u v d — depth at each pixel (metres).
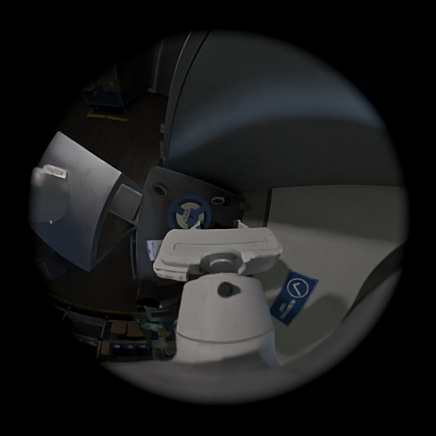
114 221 0.697
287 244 0.291
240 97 0.065
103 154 0.466
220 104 0.083
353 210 0.105
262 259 0.098
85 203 0.100
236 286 0.054
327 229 0.176
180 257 0.103
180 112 0.098
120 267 0.724
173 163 0.314
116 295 0.607
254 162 0.233
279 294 0.246
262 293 0.056
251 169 0.276
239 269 0.120
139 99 0.437
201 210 0.351
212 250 0.103
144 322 0.240
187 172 0.395
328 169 0.123
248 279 0.061
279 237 0.326
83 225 0.098
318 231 0.202
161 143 0.258
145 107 0.559
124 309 0.626
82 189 0.088
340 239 0.134
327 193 0.183
